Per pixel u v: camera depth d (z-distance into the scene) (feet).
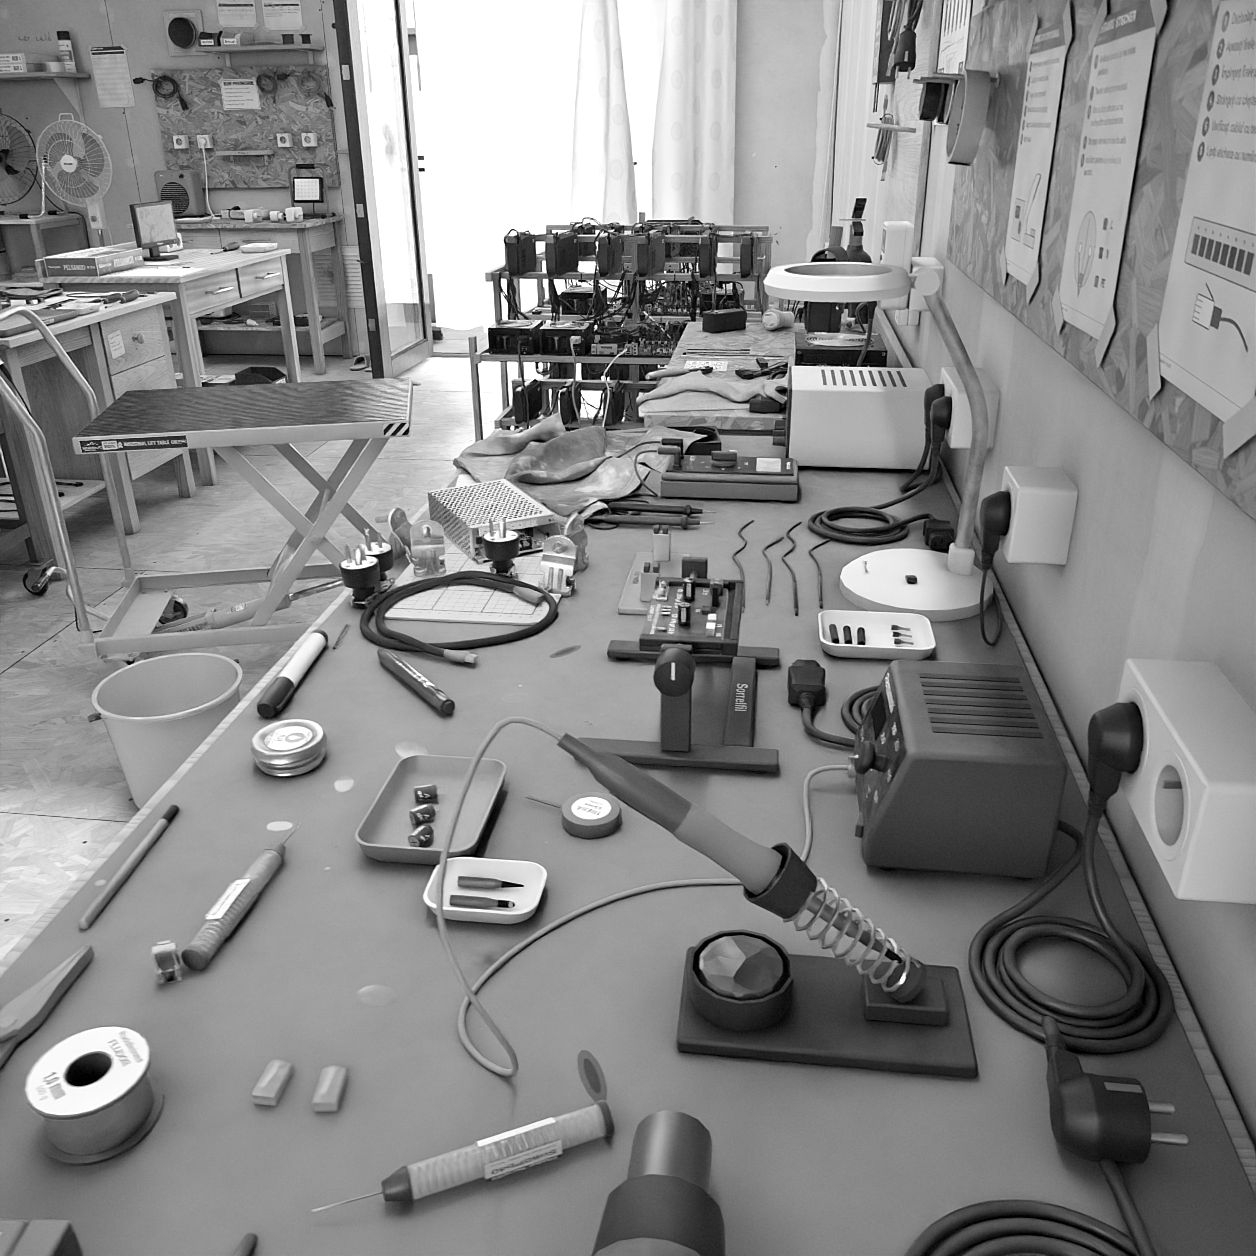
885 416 4.650
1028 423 3.413
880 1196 1.565
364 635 3.290
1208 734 1.697
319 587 9.070
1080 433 2.833
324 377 19.132
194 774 2.607
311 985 1.963
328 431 7.829
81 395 11.410
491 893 2.183
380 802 2.411
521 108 18.044
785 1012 1.850
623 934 2.081
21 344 9.725
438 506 4.072
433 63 17.661
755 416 5.704
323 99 18.840
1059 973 1.971
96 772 7.480
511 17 17.469
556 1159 1.628
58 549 10.591
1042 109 3.089
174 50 18.840
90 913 2.116
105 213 20.252
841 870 2.252
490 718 2.841
